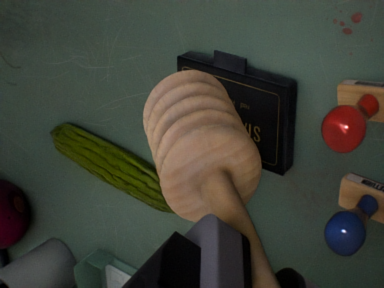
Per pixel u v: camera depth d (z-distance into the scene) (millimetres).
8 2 706
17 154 808
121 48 618
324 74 488
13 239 793
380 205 478
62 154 695
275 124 512
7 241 789
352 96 460
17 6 698
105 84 652
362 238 445
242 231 105
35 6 678
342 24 463
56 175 769
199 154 119
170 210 623
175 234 95
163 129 129
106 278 772
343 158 505
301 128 520
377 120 455
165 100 132
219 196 113
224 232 97
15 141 800
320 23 474
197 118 123
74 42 659
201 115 123
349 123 410
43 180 792
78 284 750
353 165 501
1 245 791
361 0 447
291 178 545
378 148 482
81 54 659
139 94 626
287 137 516
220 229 96
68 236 802
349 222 443
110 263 757
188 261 93
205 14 539
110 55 632
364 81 462
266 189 567
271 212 573
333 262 549
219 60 525
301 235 561
